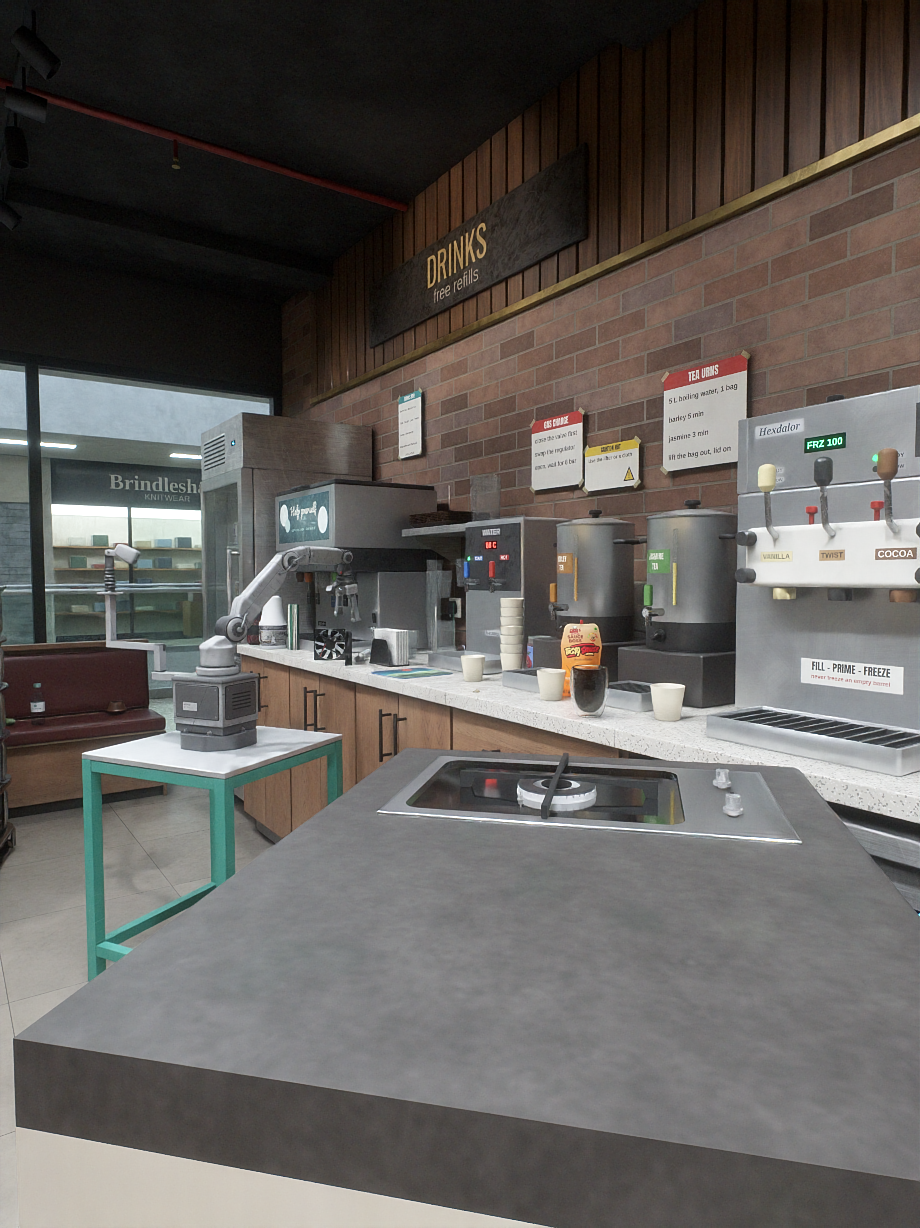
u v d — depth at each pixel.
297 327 4.846
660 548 1.969
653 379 2.489
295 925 0.688
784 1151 0.417
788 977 0.597
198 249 3.977
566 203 2.740
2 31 2.509
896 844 1.156
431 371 3.579
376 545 3.262
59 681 4.292
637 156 2.490
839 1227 0.407
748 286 2.193
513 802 1.062
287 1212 0.481
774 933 0.670
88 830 2.253
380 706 2.516
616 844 0.893
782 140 2.070
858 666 1.469
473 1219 0.453
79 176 3.421
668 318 2.431
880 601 1.431
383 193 3.580
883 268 1.883
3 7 2.403
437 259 3.435
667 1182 0.426
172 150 3.213
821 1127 0.435
